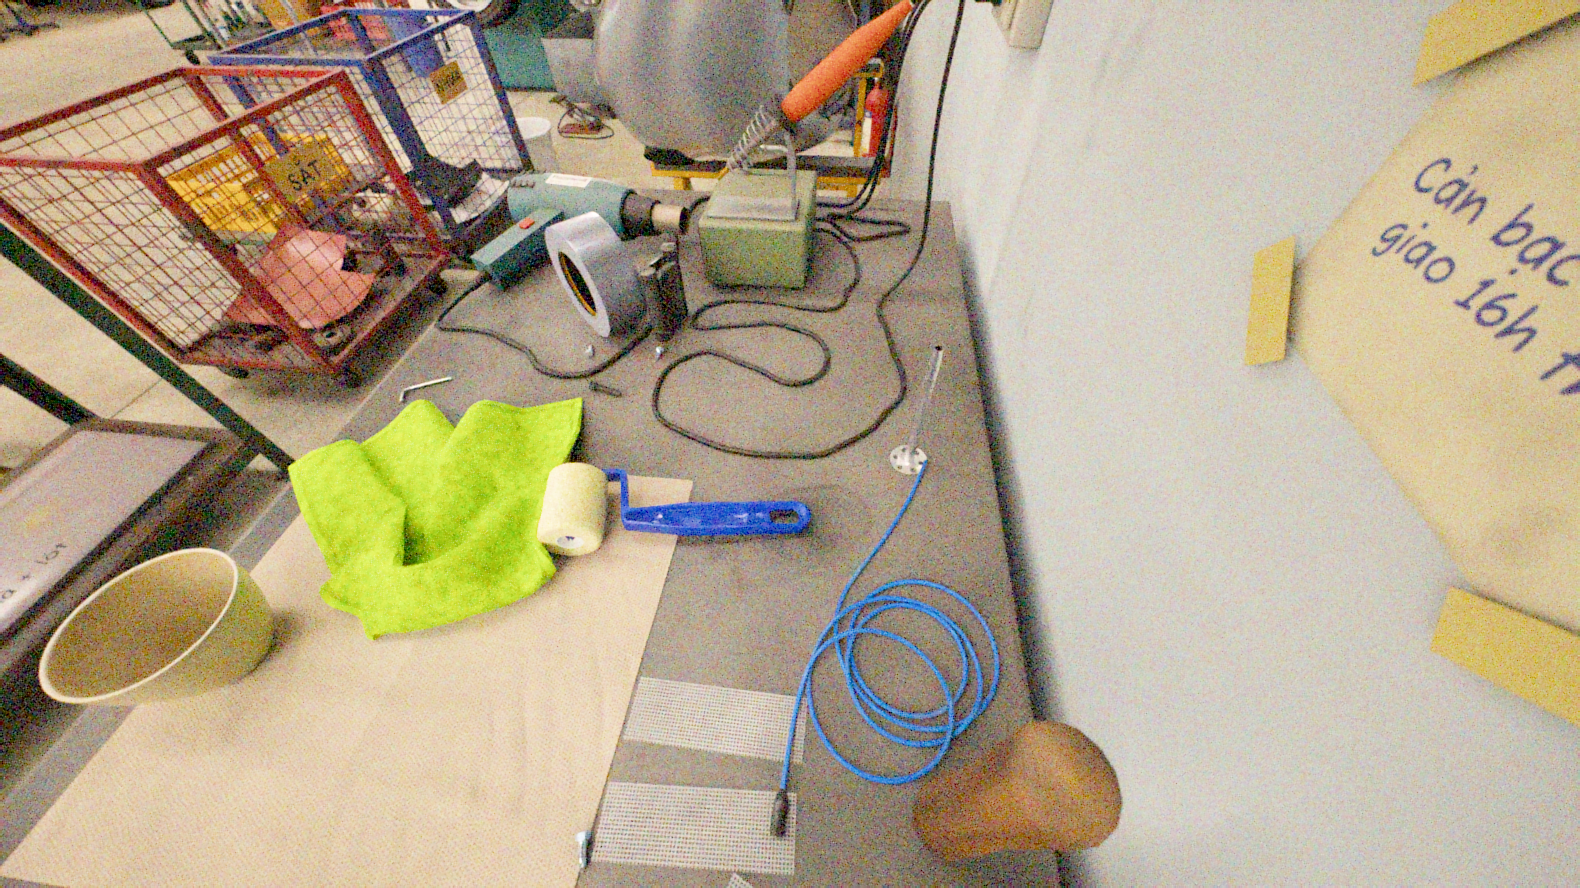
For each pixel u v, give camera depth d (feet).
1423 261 0.535
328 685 1.215
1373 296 0.583
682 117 3.072
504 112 7.831
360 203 6.947
